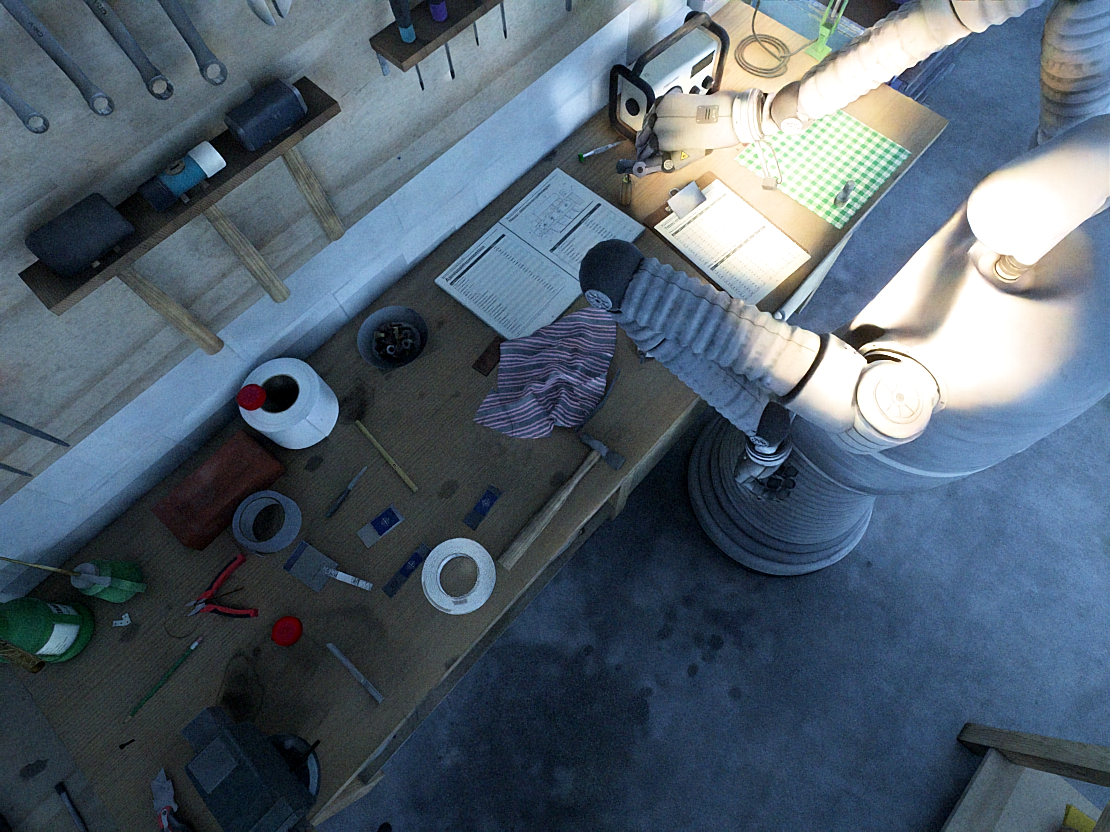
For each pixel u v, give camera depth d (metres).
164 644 1.115
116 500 1.178
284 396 1.260
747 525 1.838
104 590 1.085
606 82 1.524
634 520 2.089
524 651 1.943
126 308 0.893
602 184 1.483
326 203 0.974
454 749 1.845
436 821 1.779
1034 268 0.941
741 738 1.846
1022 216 0.775
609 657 1.933
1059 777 1.644
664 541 2.062
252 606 1.137
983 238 0.838
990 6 0.789
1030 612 1.965
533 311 1.343
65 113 0.686
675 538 2.065
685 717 1.868
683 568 2.029
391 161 1.099
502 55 1.138
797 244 1.409
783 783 1.801
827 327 2.349
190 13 0.716
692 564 2.034
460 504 1.201
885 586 2.000
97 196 0.726
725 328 0.900
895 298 0.983
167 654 1.108
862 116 1.550
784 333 0.899
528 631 1.964
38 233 0.707
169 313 0.888
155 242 0.782
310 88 0.860
